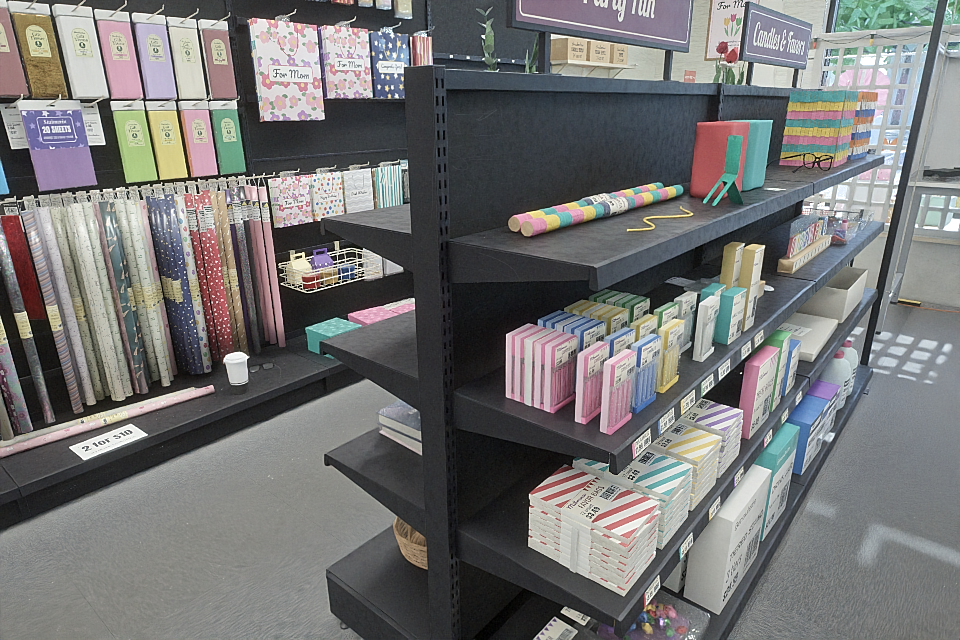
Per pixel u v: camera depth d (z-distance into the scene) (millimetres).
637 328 1082
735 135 1308
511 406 1048
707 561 1440
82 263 2213
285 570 1817
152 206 2445
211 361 2763
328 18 2996
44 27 2100
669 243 1014
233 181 2759
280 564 1841
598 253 913
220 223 2706
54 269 2165
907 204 3364
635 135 1497
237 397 2569
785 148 2166
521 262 923
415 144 976
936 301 4164
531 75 1111
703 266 1939
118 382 2345
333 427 2624
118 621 1641
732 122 1471
